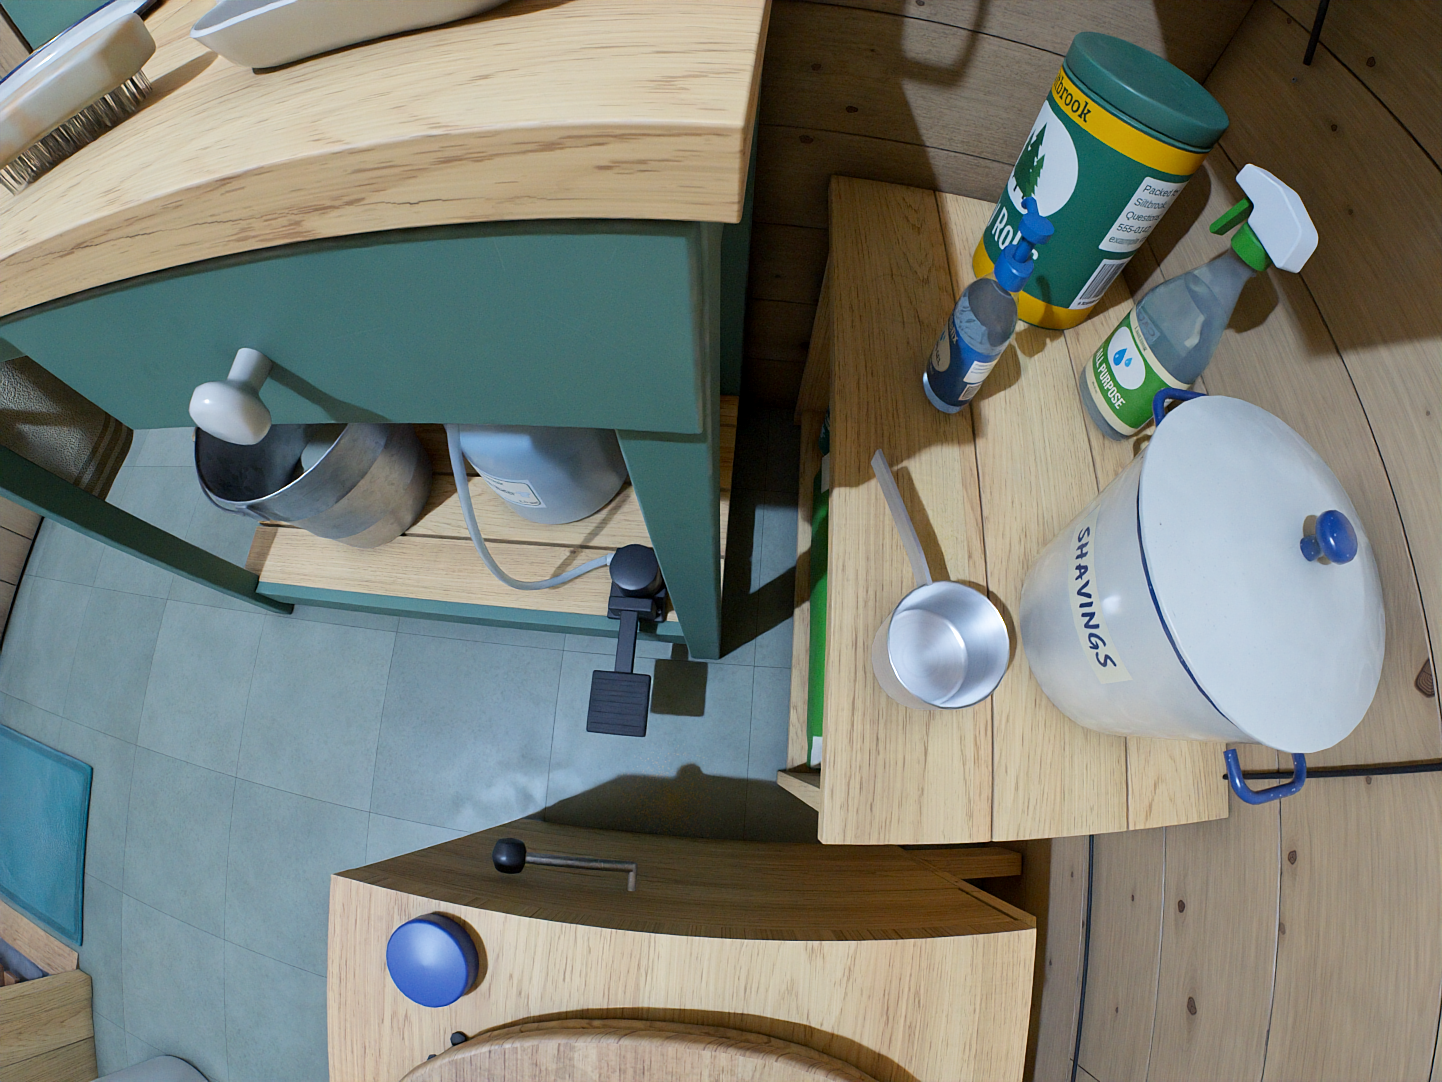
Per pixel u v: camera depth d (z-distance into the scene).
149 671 0.782
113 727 0.738
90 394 0.176
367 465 0.630
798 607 0.864
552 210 0.118
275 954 0.663
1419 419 0.225
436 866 0.440
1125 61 0.290
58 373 0.156
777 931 0.383
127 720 0.747
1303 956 0.258
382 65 0.106
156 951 0.620
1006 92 0.433
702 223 0.139
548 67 0.104
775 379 0.948
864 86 0.451
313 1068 0.606
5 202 0.097
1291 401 0.334
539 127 0.097
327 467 0.563
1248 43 0.294
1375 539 0.263
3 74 0.207
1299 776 0.238
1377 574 0.245
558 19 0.114
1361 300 0.258
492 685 0.843
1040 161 0.369
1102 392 0.441
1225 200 0.375
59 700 0.732
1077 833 0.358
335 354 0.173
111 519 0.469
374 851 0.743
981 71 0.417
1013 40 0.379
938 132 0.491
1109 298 0.528
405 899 0.348
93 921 0.608
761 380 0.953
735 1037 0.323
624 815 0.798
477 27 0.113
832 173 0.558
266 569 0.765
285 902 0.695
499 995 0.333
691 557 0.411
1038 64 0.397
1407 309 0.222
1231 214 0.283
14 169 0.090
